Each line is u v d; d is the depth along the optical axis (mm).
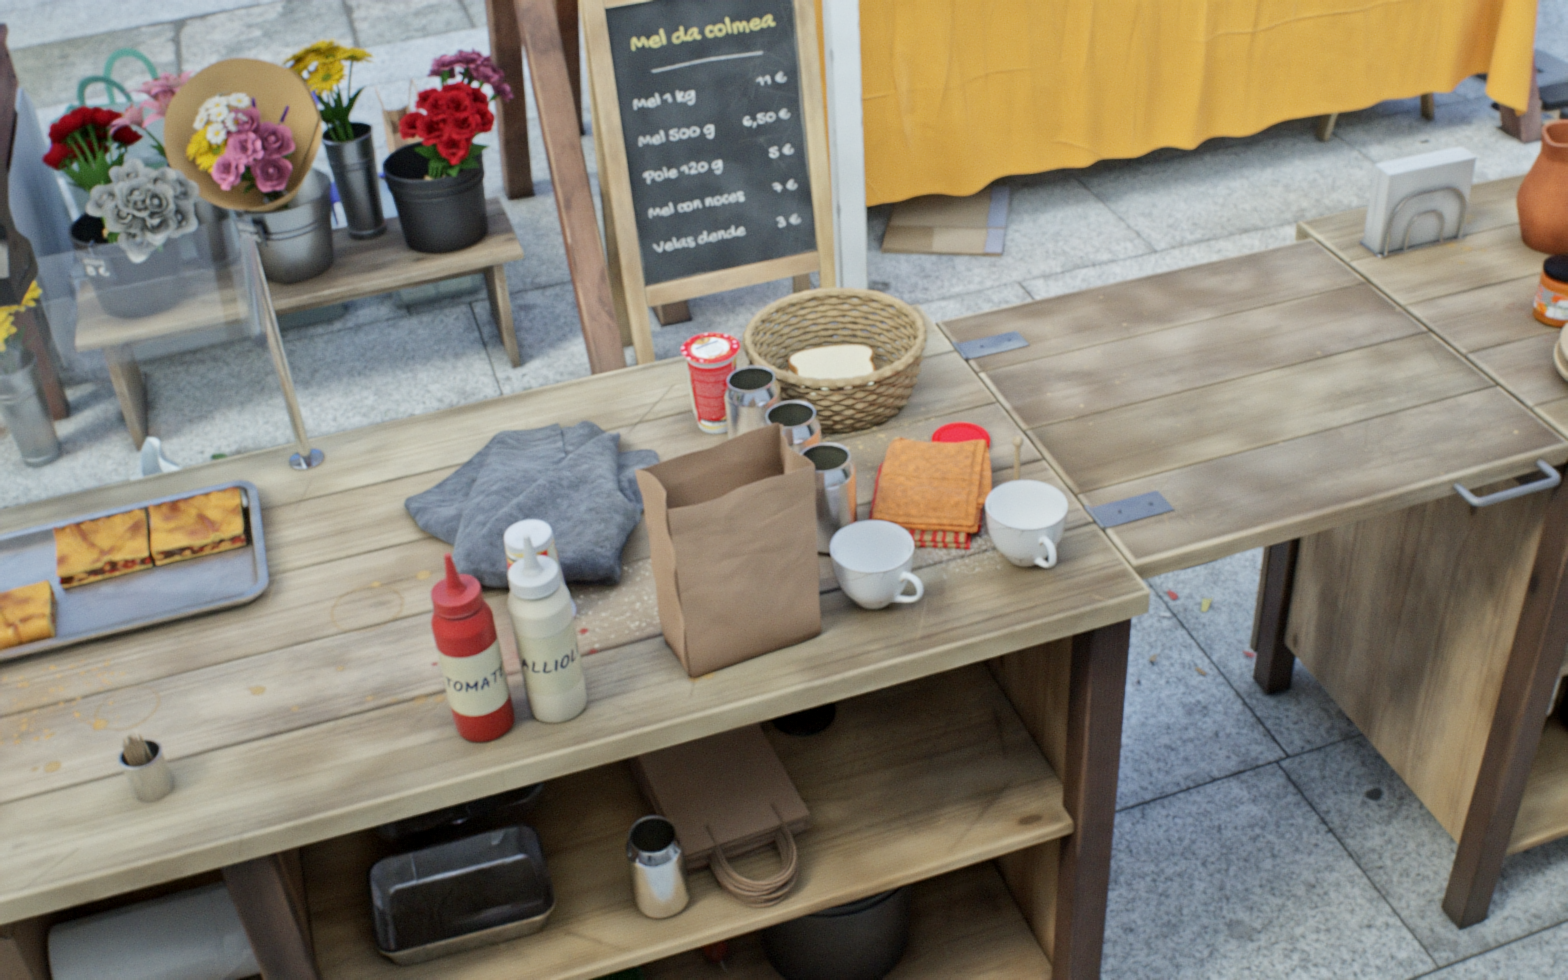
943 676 2262
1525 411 2038
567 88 3570
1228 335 2214
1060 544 1872
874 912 2188
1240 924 2512
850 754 2153
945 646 1745
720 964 2333
